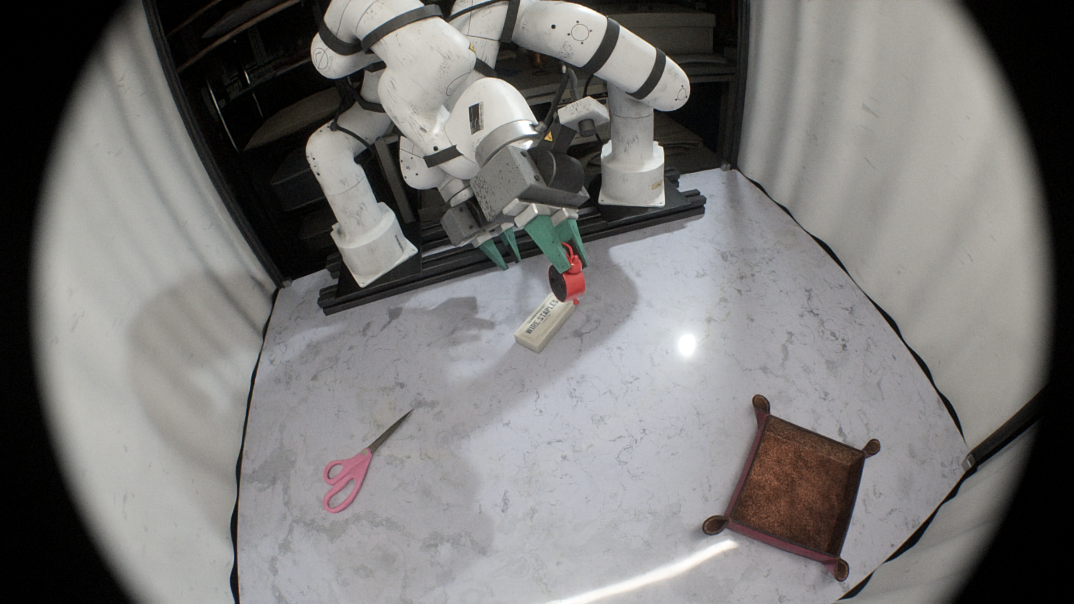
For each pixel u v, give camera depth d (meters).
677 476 0.431
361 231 0.643
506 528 0.414
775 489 0.387
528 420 0.515
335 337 0.663
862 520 0.322
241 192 1.345
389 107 0.383
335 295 0.673
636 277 0.670
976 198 0.277
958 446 0.322
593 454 0.469
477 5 0.400
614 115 0.644
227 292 0.598
